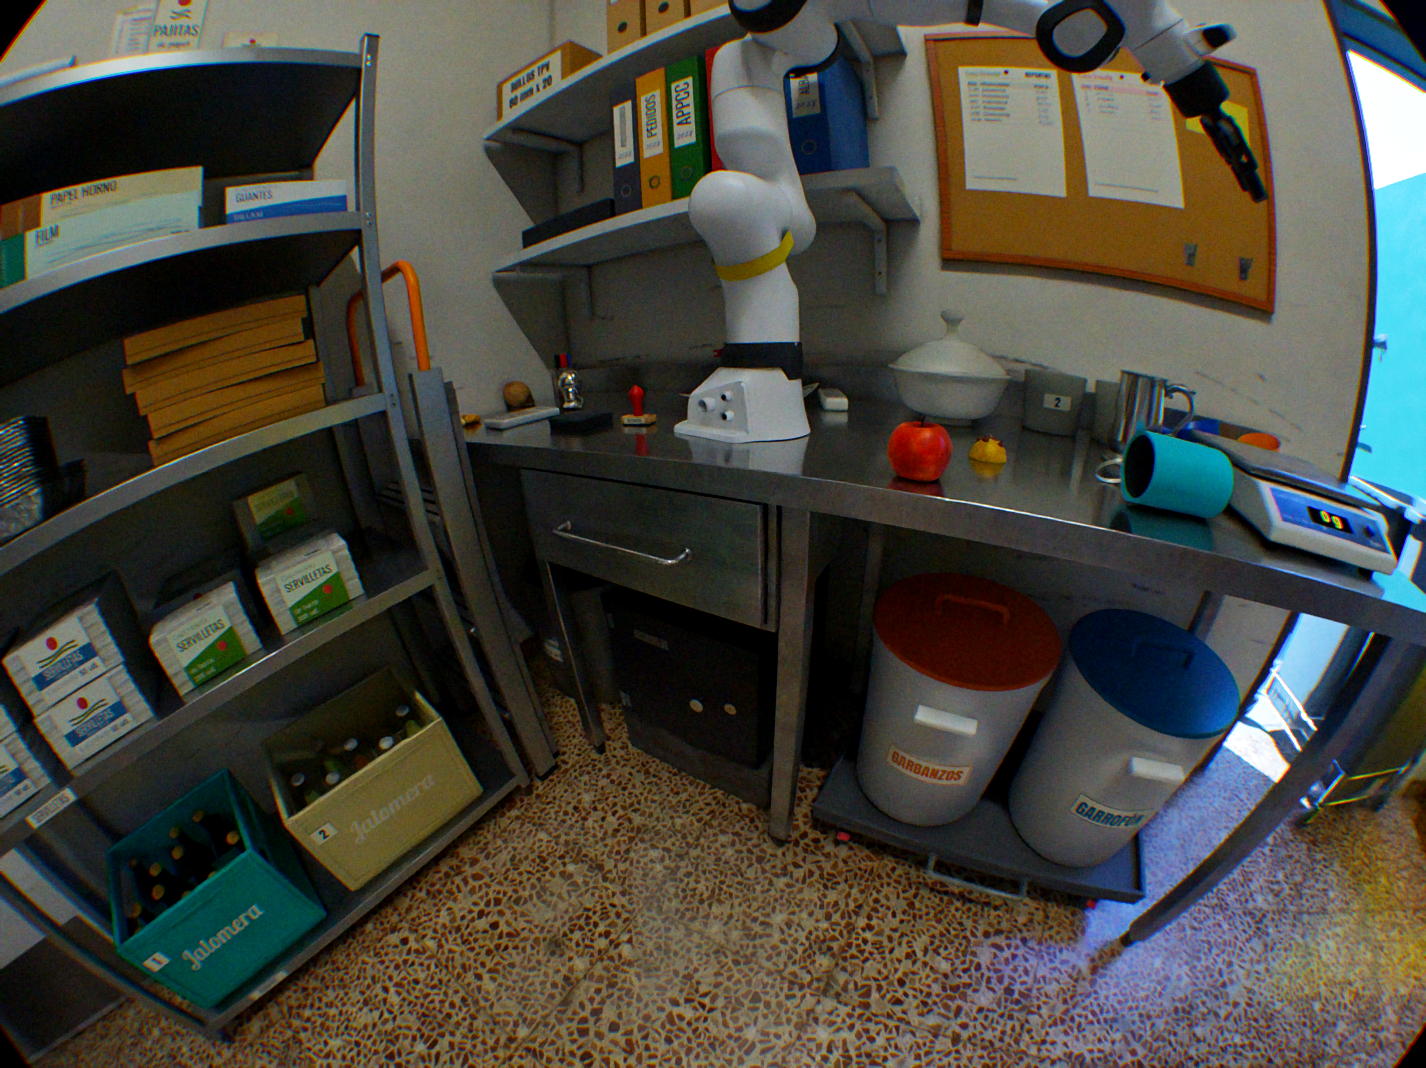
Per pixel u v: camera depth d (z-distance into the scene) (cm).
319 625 57.9
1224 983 30.5
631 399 81.6
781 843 90.2
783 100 48.3
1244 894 44.2
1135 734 47.3
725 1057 49.8
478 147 94.7
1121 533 33.8
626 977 64.2
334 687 95.7
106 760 25.1
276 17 32.4
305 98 37.0
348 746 78.1
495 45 82.3
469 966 62.2
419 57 67.6
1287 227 33.4
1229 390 55.7
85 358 32.6
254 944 41.2
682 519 62.7
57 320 18.5
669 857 89.6
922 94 65.0
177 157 29.8
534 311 130.1
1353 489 23.6
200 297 45.3
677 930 73.7
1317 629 61.9
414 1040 45.0
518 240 117.3
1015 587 99.7
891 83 66.7
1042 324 75.2
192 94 20.0
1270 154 27.8
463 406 118.0
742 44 42.7
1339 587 19.5
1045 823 64.4
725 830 95.7
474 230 104.2
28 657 16.8
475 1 69.1
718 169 69.9
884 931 69.3
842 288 95.0
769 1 33.6
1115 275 61.2
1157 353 63.1
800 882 82.2
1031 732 109.1
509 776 98.9
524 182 111.5
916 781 73.1
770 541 58.7
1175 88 19.4
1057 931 59.0
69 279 15.0
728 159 54.6
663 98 67.4
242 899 41.9
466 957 63.9
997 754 67.4
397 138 75.1
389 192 80.1
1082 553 36.7
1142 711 47.2
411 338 99.3
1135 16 15.6
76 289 17.4
